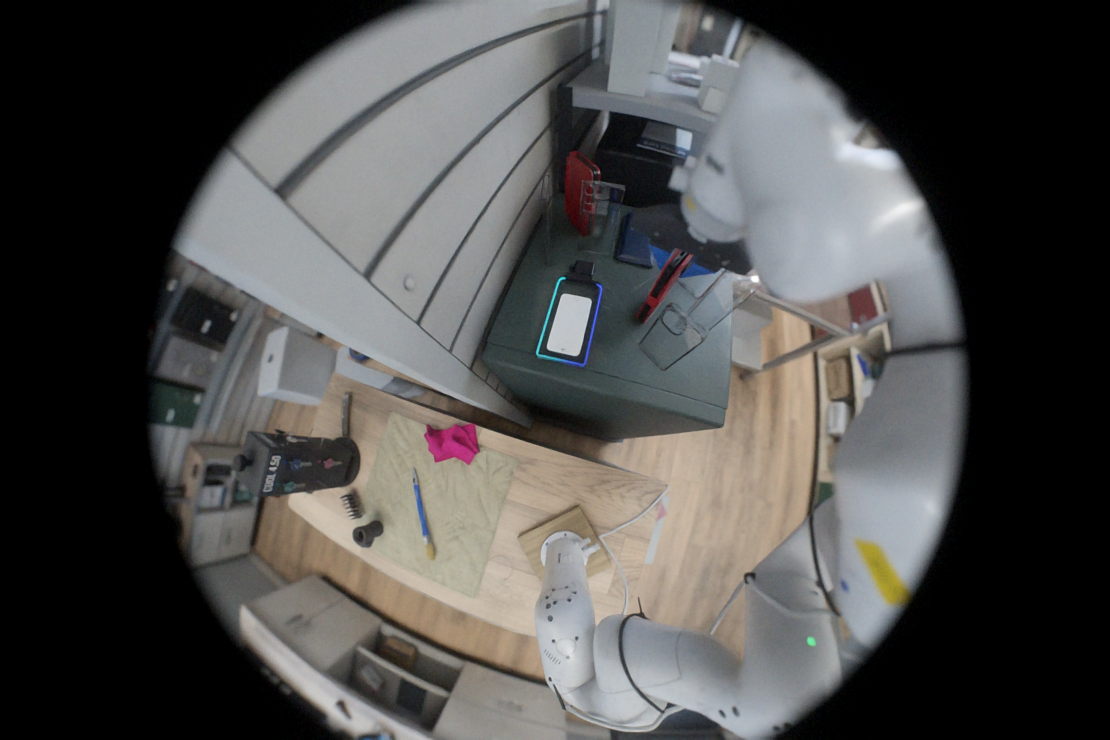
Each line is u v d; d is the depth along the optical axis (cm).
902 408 8.1
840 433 129.6
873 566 7.2
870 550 7.5
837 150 5.4
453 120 20.5
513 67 23.9
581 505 60.0
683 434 153.3
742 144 8.7
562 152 49.5
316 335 172.9
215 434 106.2
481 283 42.9
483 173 30.3
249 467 35.3
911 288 8.0
